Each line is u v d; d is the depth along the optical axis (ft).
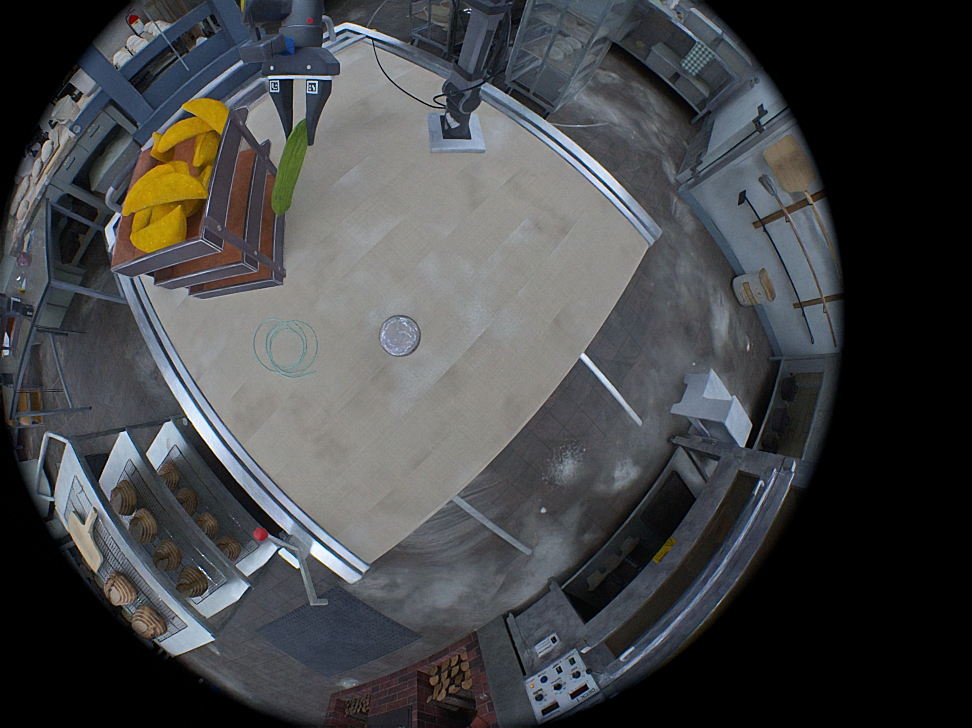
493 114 2.216
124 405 4.538
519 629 3.307
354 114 2.205
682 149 5.754
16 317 1.897
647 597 2.058
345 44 2.324
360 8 6.584
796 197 2.316
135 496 2.424
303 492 1.745
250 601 3.888
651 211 5.319
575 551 4.197
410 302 1.949
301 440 1.804
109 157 4.179
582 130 5.627
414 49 2.319
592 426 4.617
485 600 4.040
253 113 2.240
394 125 2.180
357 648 3.717
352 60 2.352
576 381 4.746
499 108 2.209
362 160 2.120
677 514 3.727
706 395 3.872
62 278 4.290
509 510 4.392
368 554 1.673
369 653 3.690
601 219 2.067
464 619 3.948
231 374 1.864
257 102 2.217
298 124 1.166
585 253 2.017
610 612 2.405
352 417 1.835
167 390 4.637
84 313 4.861
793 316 3.666
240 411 1.825
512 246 2.015
